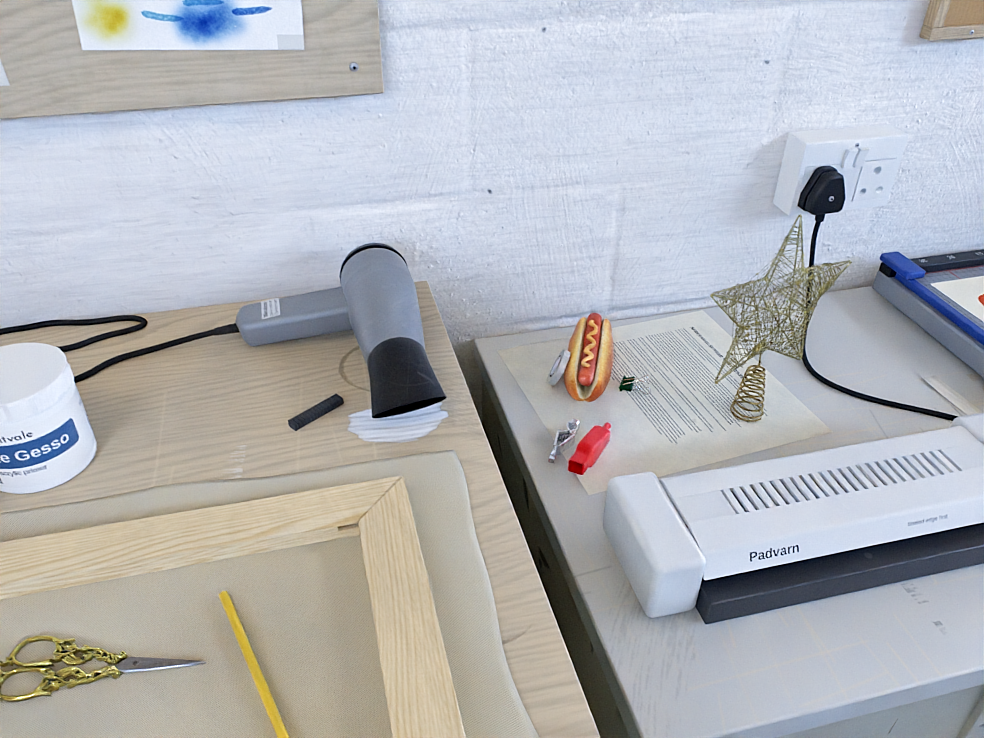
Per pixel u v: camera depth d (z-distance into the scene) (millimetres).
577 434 942
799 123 1056
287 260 984
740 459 911
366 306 850
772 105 1034
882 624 734
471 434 788
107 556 636
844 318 1154
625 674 690
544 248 1066
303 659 584
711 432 947
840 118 1064
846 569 742
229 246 955
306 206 955
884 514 751
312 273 1005
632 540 733
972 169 1168
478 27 886
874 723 833
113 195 891
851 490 766
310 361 885
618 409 980
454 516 697
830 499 758
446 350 904
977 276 1175
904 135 1049
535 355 1071
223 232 944
